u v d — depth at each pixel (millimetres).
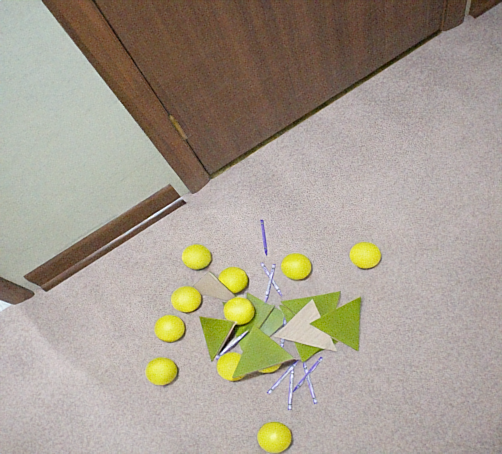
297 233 1424
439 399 1217
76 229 1387
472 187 1387
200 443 1272
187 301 1344
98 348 1402
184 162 1387
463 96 1487
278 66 1314
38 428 1352
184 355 1356
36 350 1430
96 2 930
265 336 1274
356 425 1227
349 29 1348
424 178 1419
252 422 1269
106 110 1129
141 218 1480
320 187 1461
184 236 1477
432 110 1487
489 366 1224
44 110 1045
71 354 1409
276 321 1333
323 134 1519
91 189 1297
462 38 1556
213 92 1263
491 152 1413
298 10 1202
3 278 1380
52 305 1470
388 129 1489
